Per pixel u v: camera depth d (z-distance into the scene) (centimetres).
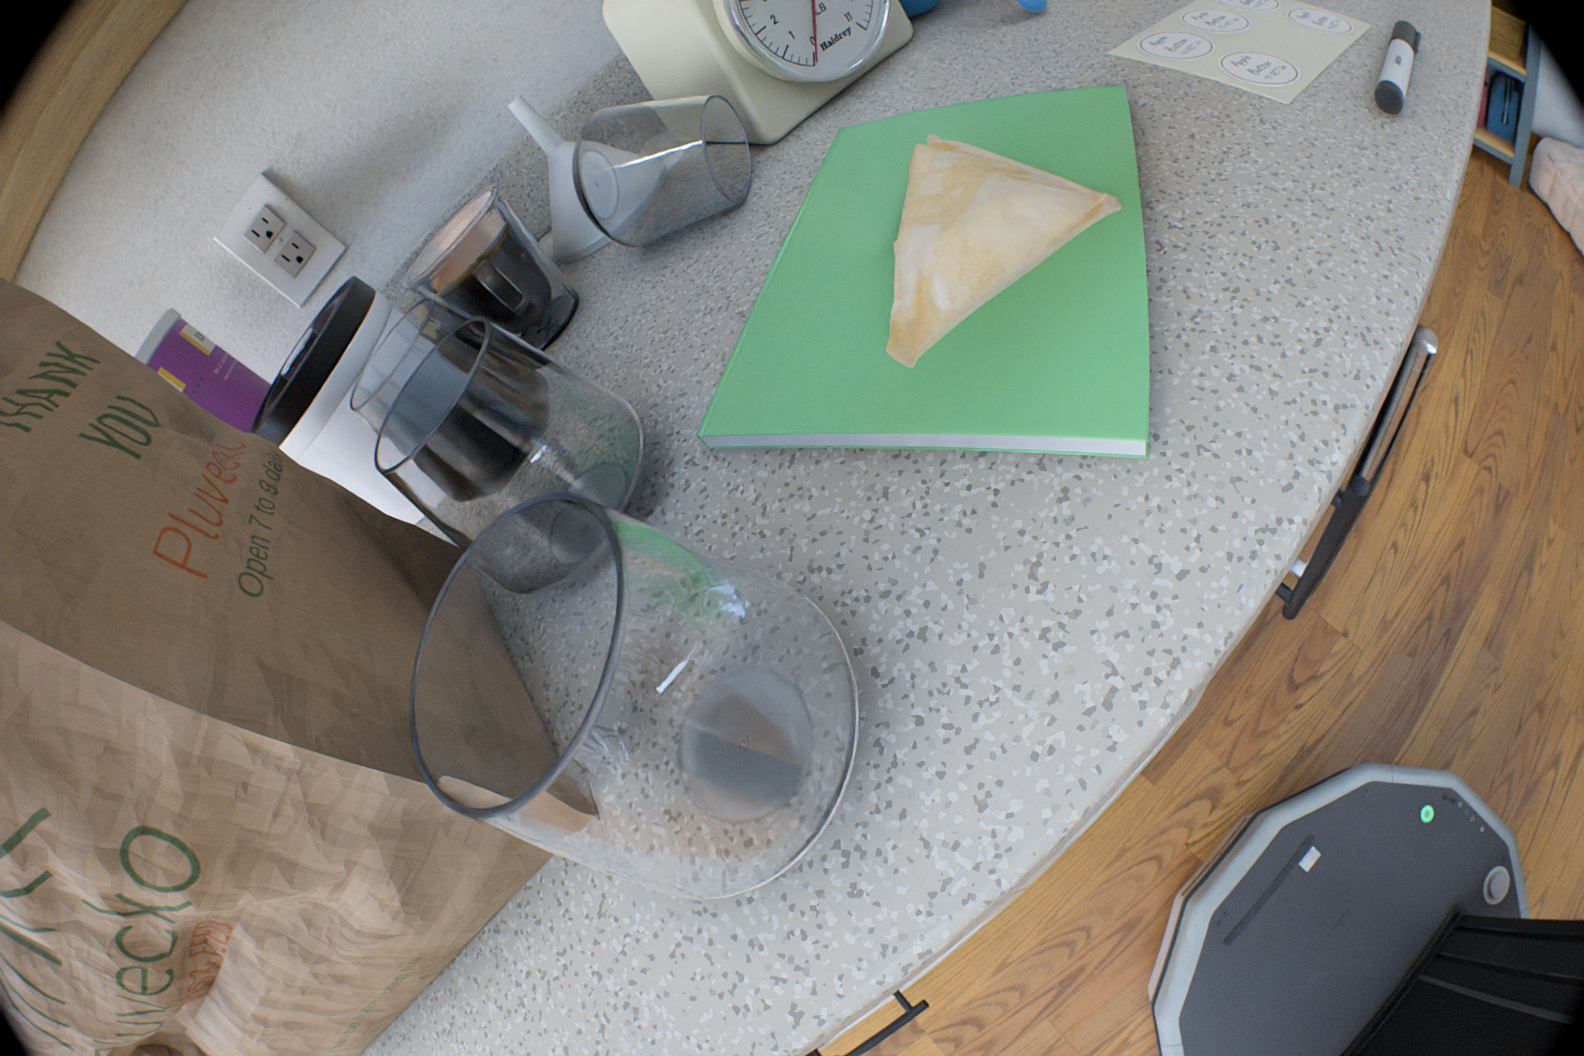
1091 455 18.0
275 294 39.9
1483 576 64.6
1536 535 58.7
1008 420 18.8
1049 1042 74.5
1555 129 50.5
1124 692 14.8
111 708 8.5
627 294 36.2
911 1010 56.9
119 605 9.3
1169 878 78.0
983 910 14.5
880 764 17.2
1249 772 78.3
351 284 29.8
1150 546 16.0
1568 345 58.2
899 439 21.1
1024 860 14.3
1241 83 21.0
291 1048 16.1
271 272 38.3
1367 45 17.8
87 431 10.0
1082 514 17.4
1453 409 75.9
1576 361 56.3
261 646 13.0
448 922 18.2
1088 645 15.8
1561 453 57.3
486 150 44.5
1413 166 14.7
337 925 15.2
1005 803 15.1
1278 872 53.1
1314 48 19.5
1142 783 86.6
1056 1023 75.6
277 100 30.2
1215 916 54.8
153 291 31.5
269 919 13.9
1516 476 64.0
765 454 24.4
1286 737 77.2
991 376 19.8
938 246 21.5
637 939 18.1
